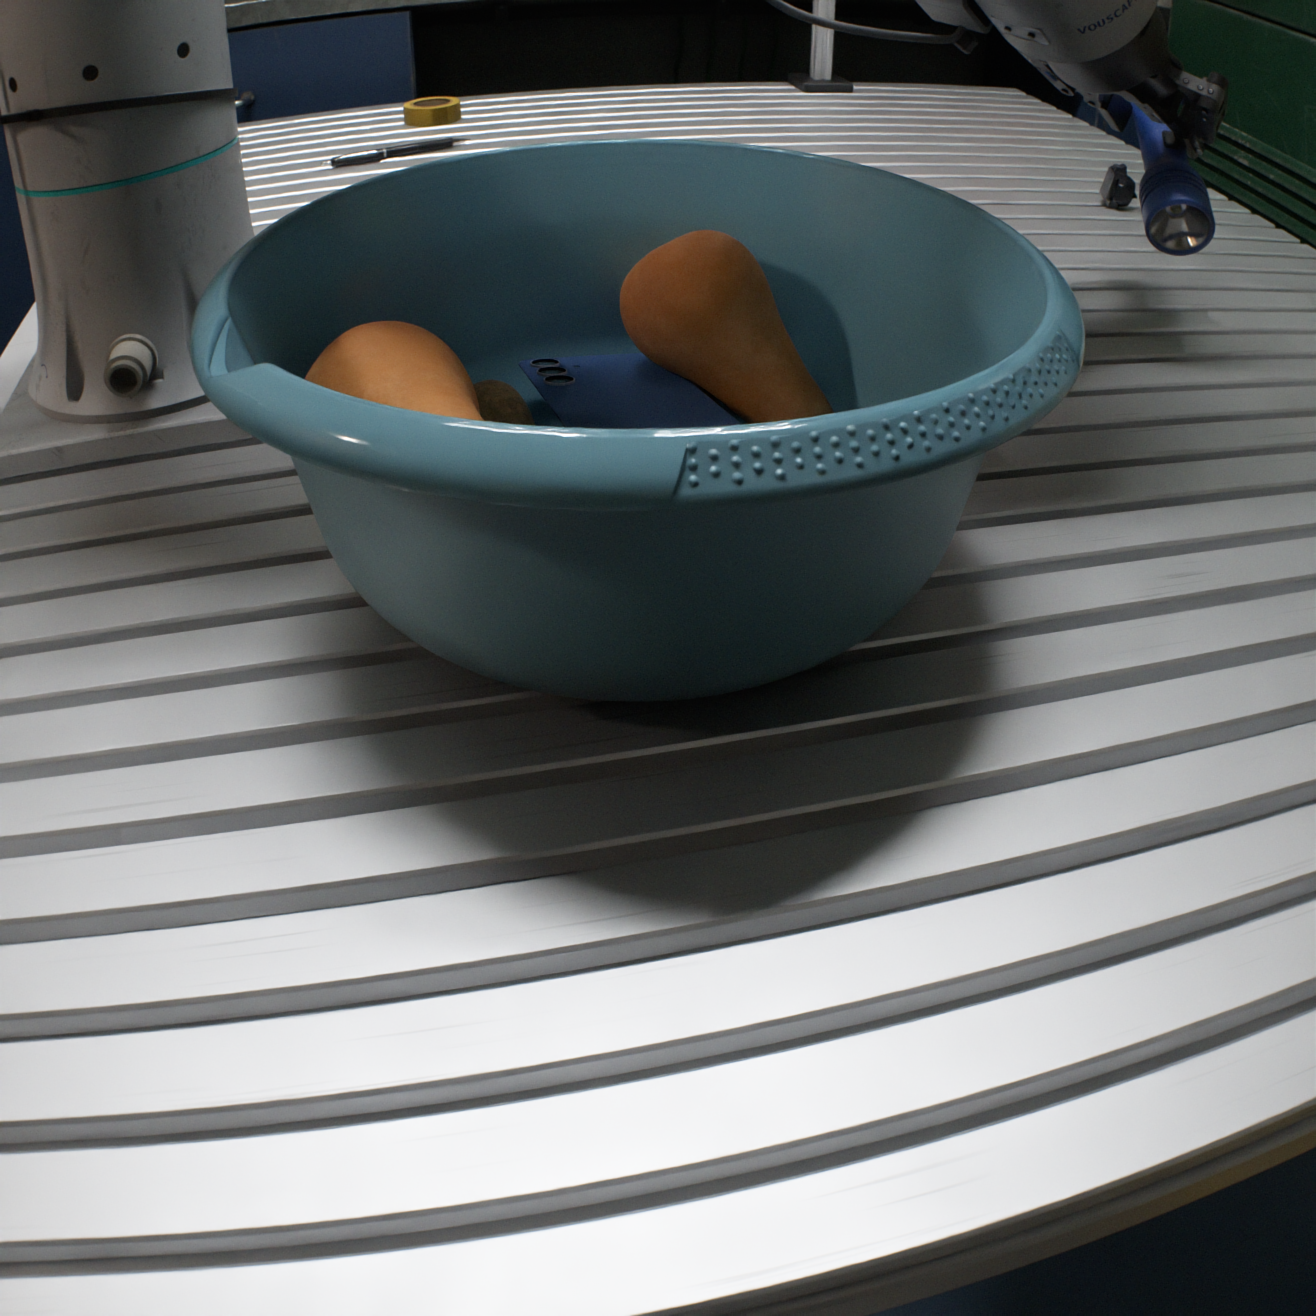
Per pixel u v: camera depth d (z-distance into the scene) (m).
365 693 0.413
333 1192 0.263
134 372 0.519
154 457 0.559
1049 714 0.407
